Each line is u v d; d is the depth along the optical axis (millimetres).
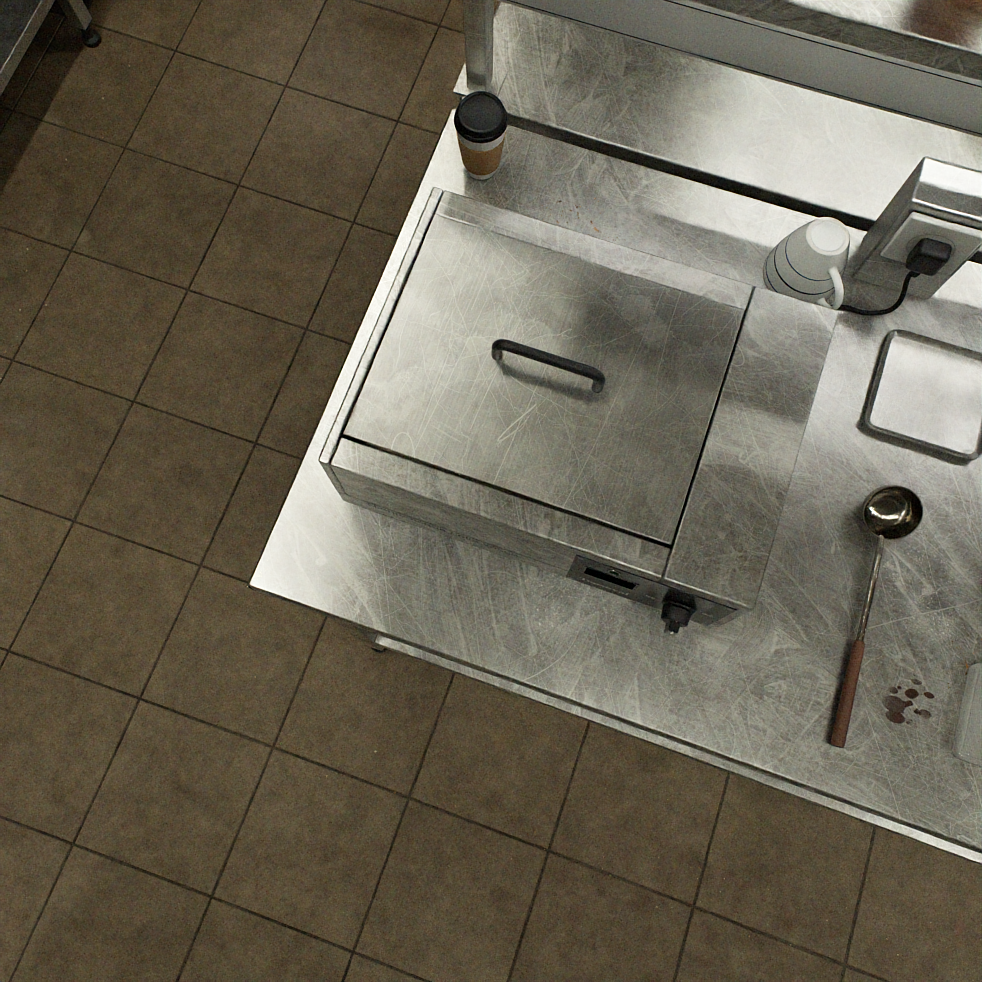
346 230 2207
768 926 1800
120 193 2234
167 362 2118
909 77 993
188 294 2163
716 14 1000
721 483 920
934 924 1801
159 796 1866
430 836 1844
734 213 1198
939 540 1083
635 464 921
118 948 1793
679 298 969
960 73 773
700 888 1818
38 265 2183
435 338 958
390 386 944
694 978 1776
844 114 1237
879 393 1127
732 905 1810
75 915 1809
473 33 1147
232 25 2361
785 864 1830
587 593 1067
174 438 2069
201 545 2003
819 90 1050
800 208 1219
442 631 1055
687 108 1240
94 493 2035
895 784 1011
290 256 2189
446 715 1906
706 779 1872
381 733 1897
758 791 1866
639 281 975
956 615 1059
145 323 2143
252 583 1071
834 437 1117
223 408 2088
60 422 2079
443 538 1084
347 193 2234
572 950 1789
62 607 1968
